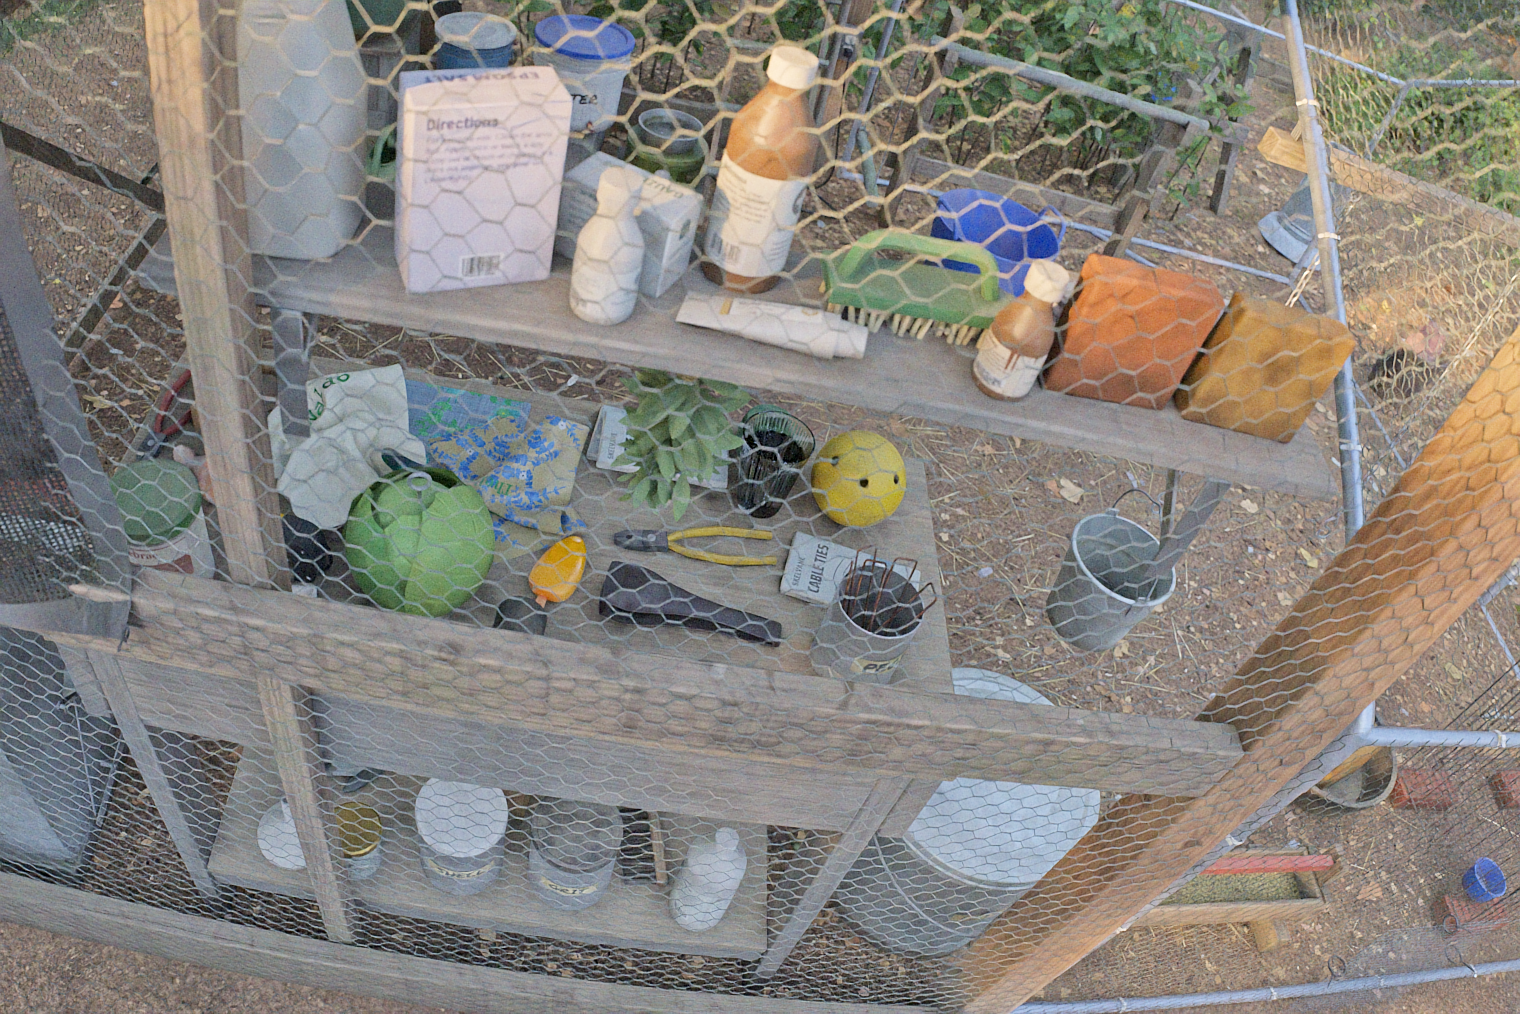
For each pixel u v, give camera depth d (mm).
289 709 1019
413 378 1406
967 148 4215
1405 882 2174
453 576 1086
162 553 1014
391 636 876
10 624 866
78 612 835
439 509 1084
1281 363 816
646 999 1552
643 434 961
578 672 898
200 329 679
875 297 810
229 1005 1498
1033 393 836
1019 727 964
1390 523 845
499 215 731
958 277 860
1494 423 735
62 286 2487
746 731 954
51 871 1521
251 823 1523
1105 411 844
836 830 1295
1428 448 808
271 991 1533
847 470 1322
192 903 1590
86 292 2495
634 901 1599
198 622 854
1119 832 1214
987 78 3821
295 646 874
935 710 956
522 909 1547
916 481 1494
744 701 920
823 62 3131
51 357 646
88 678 1094
